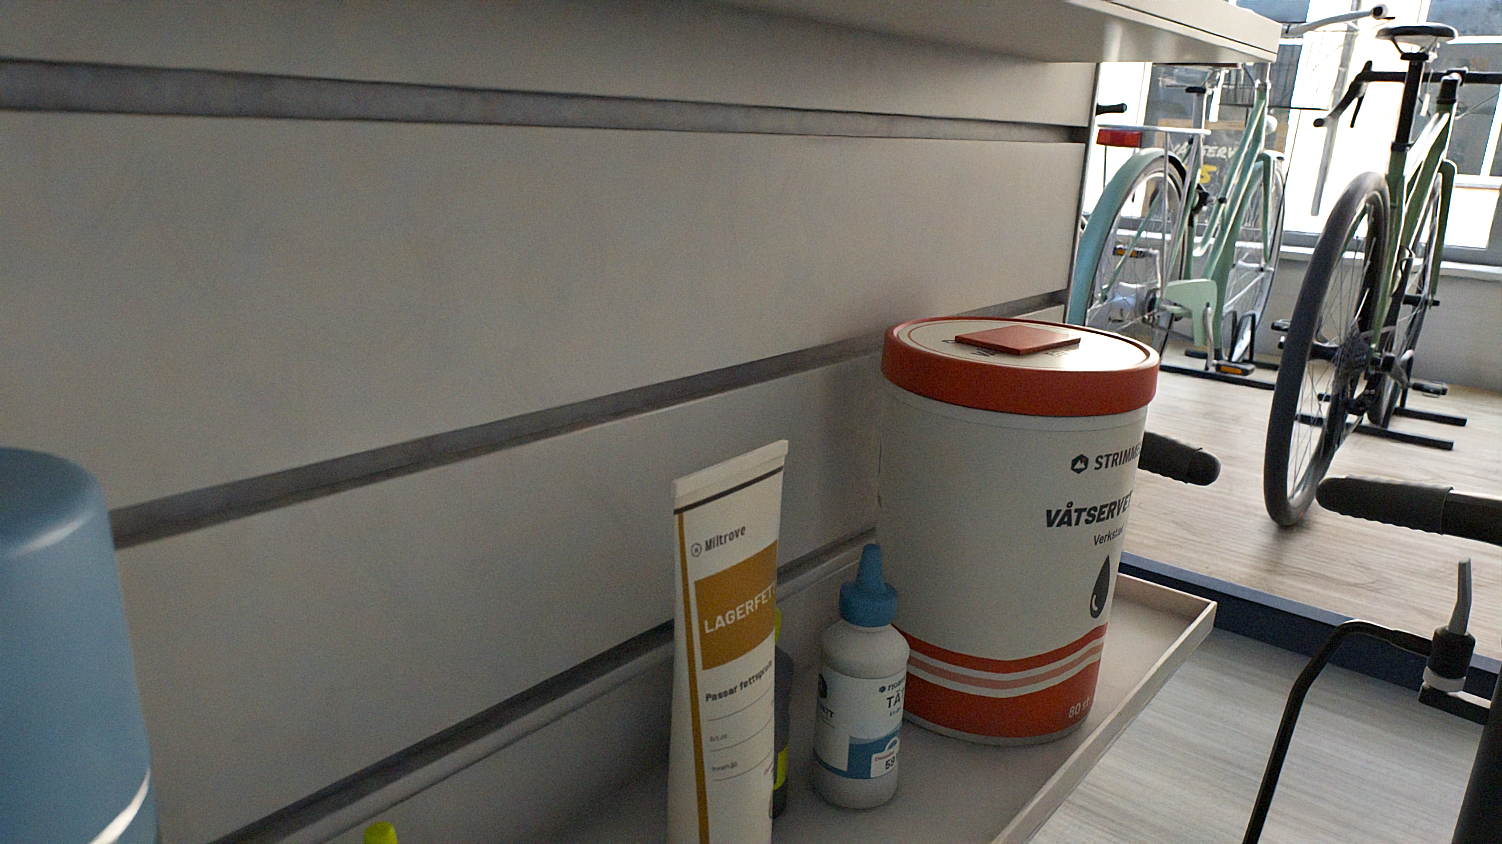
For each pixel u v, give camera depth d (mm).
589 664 403
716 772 322
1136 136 2168
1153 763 1426
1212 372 3301
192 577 263
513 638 355
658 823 398
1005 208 577
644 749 422
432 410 309
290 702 293
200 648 269
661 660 422
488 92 312
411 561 315
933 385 422
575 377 351
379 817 324
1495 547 1995
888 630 402
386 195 282
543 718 375
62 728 151
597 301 352
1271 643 1775
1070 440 411
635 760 419
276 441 273
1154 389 437
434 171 292
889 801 417
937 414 425
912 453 440
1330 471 2418
